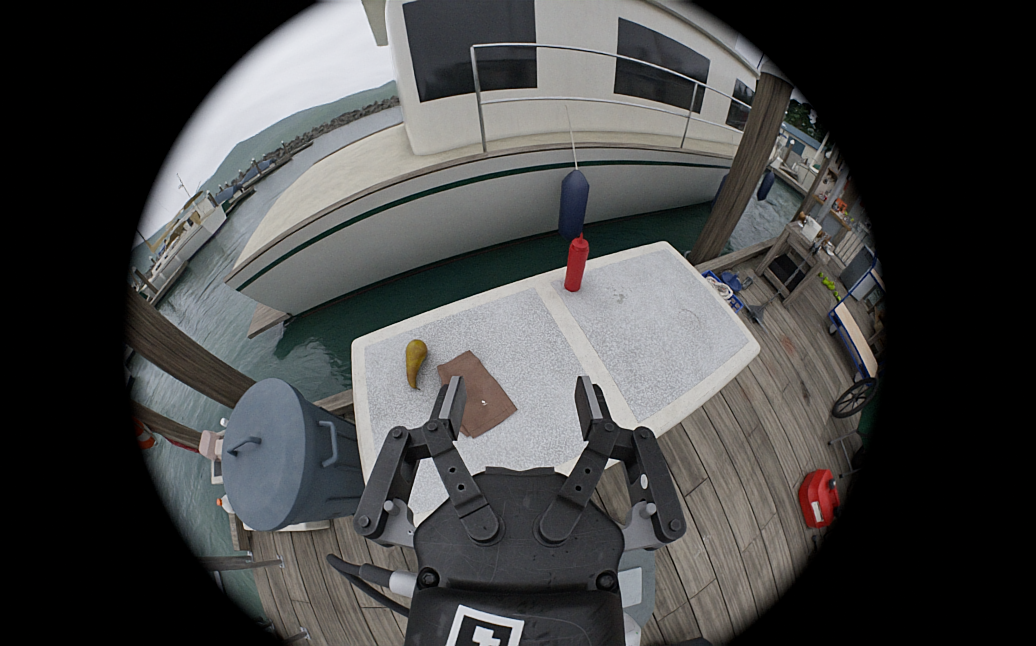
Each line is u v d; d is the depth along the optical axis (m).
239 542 0.566
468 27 0.749
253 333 1.834
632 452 0.105
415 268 2.233
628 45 0.961
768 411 0.943
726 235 1.390
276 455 0.399
